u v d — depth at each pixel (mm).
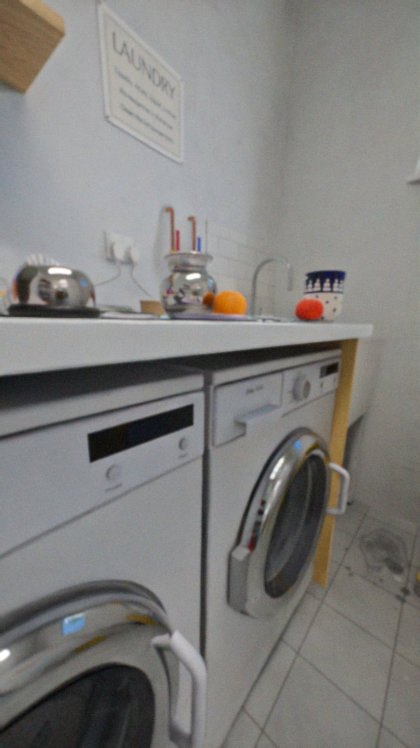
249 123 1261
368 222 1299
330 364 787
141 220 941
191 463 410
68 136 749
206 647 532
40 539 263
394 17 1160
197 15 985
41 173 716
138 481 335
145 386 324
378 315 1327
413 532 1311
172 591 424
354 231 1339
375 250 1297
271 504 549
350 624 909
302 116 1416
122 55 818
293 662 806
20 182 688
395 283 1267
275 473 575
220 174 1178
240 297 480
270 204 1483
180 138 1000
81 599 292
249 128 1267
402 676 791
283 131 1463
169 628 373
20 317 193
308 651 833
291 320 657
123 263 917
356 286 1368
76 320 188
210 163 1128
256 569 540
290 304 1597
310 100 1384
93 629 276
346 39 1267
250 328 343
